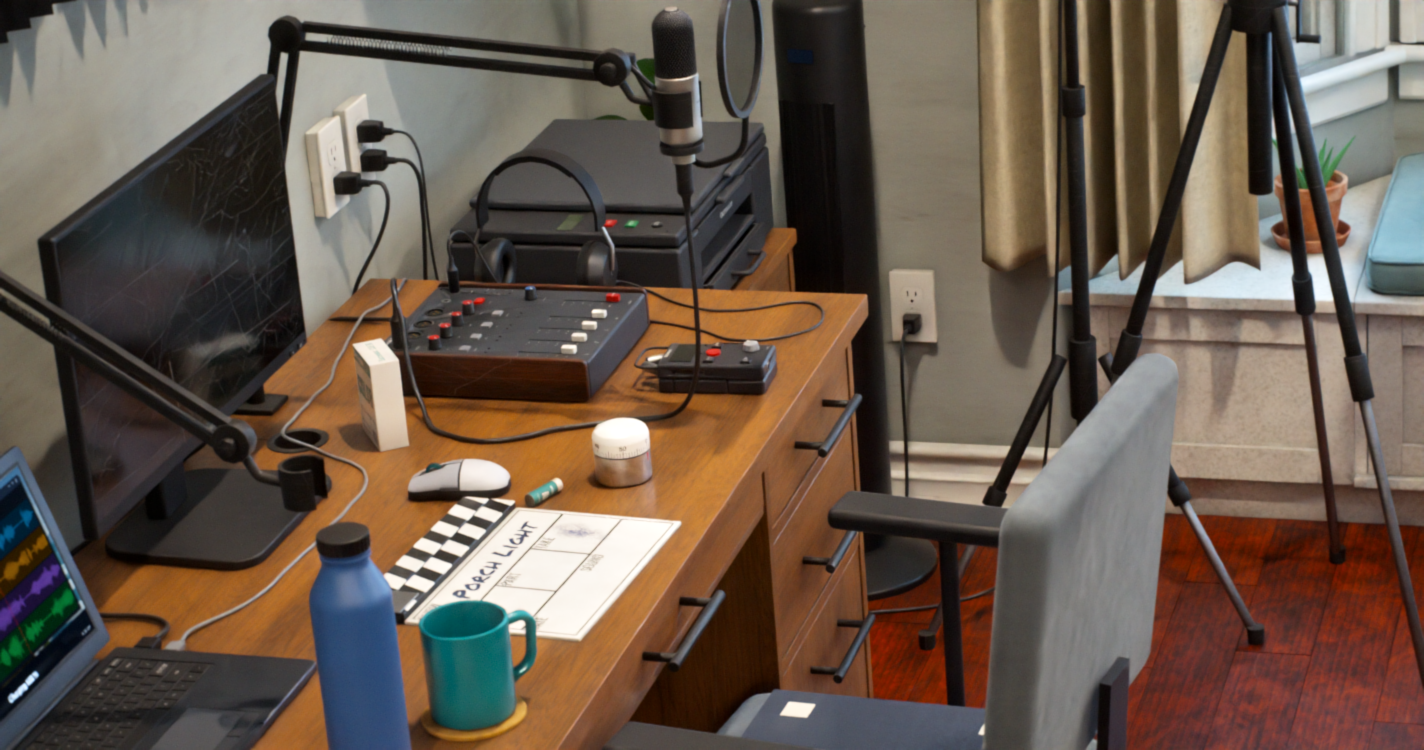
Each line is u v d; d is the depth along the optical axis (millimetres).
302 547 3540
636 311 4007
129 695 3222
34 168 3526
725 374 3841
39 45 3525
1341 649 4767
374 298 4235
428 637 3089
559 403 3863
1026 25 4884
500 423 3820
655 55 3590
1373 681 4670
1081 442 3170
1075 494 3098
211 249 3562
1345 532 5127
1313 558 5049
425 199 4295
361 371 3774
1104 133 4909
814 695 3626
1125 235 4891
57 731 3162
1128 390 3282
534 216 4408
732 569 3843
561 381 3851
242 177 3628
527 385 3865
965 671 4788
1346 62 5377
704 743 3187
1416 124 5475
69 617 3269
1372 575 4981
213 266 3569
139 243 3400
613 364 3931
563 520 3546
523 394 3871
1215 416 5131
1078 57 4796
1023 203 4970
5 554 3201
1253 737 4546
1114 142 4948
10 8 3368
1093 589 3219
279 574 3472
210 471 3719
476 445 3764
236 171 3613
